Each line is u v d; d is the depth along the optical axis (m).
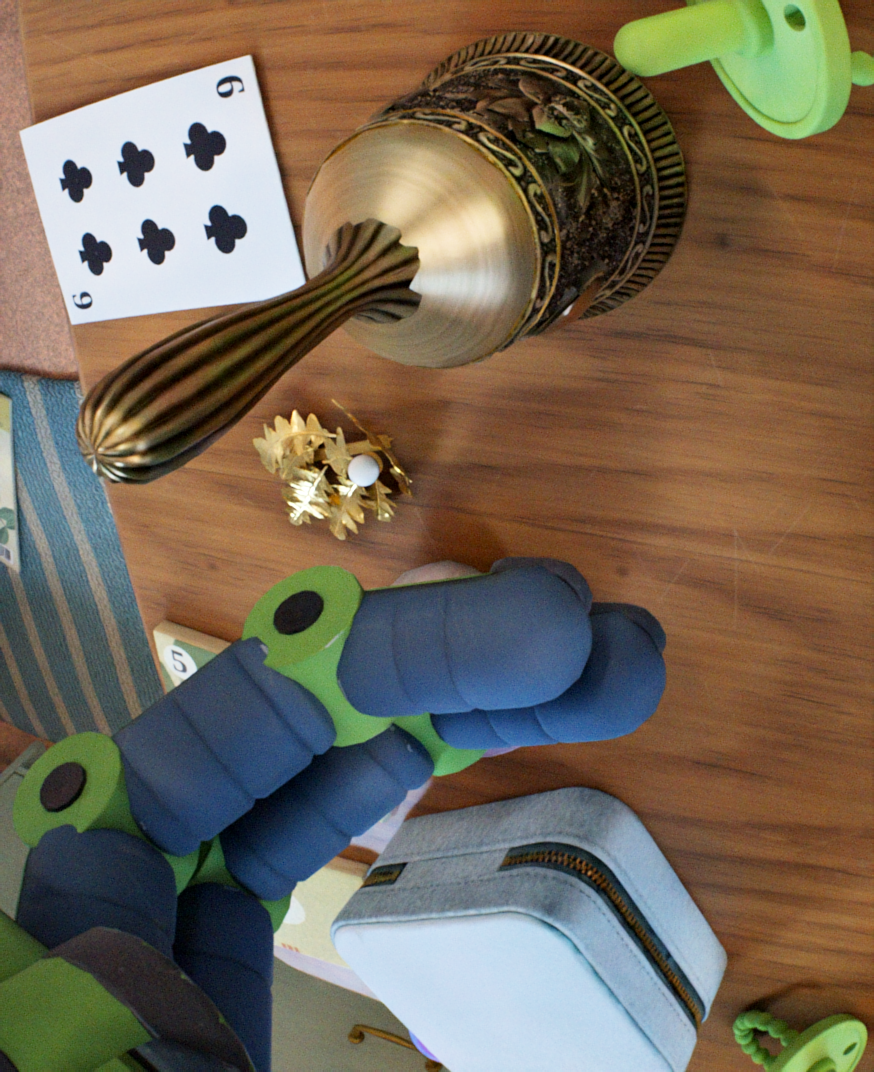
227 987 0.105
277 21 0.224
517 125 0.169
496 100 0.174
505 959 0.283
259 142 0.242
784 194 0.196
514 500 0.267
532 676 0.099
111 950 0.065
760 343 0.215
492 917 0.275
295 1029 1.100
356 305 0.155
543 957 0.274
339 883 0.384
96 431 0.114
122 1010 0.060
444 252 0.159
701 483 0.240
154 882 0.098
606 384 0.238
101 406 0.114
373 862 0.379
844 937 0.293
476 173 0.159
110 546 1.202
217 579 0.335
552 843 0.291
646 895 0.295
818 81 0.149
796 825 0.279
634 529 0.255
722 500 0.239
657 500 0.248
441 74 0.209
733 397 0.225
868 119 0.178
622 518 0.255
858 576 0.232
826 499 0.226
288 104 0.235
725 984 0.330
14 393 1.142
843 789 0.265
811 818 0.275
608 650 0.109
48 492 1.210
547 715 0.112
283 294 0.145
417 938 0.296
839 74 0.146
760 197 0.198
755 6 0.153
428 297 0.163
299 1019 1.113
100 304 0.294
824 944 0.299
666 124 0.198
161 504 0.329
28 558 1.305
